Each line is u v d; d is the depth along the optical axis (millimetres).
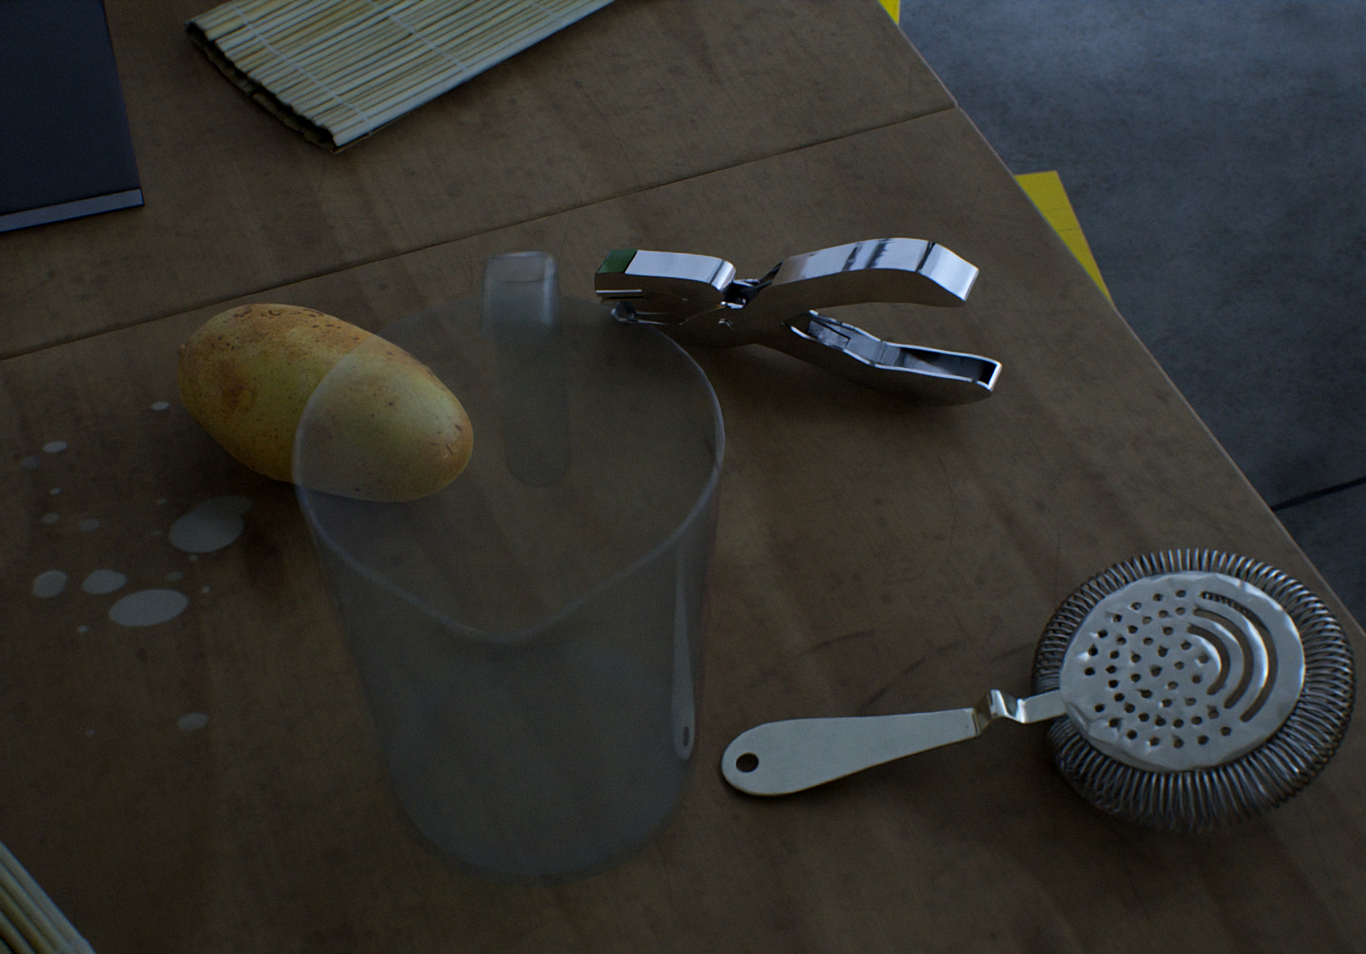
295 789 740
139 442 848
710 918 703
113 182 933
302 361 796
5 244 926
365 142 965
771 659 772
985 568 797
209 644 782
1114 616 746
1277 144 2339
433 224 928
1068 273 899
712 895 709
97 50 995
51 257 920
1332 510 1997
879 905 705
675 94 982
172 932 705
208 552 810
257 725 758
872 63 994
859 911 704
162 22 1026
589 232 922
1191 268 2214
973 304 888
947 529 809
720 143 959
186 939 703
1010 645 773
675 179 945
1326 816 723
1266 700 755
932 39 2473
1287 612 728
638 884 712
